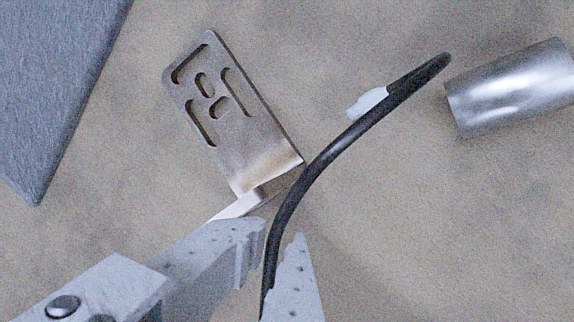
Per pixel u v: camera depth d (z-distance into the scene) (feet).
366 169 0.741
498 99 0.571
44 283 1.039
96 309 0.290
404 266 0.742
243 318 0.865
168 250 0.411
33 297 1.059
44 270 1.033
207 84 0.819
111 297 0.302
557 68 0.541
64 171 0.969
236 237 0.454
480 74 0.589
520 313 0.690
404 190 0.724
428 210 0.716
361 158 0.741
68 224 0.987
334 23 0.724
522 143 0.655
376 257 0.756
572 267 0.656
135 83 0.873
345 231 0.769
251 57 0.782
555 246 0.660
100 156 0.929
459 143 0.685
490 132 0.668
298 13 0.742
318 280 0.799
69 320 0.279
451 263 0.715
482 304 0.708
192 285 0.371
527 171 0.659
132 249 0.935
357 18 0.710
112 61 0.884
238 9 0.777
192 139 0.847
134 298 0.303
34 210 1.016
